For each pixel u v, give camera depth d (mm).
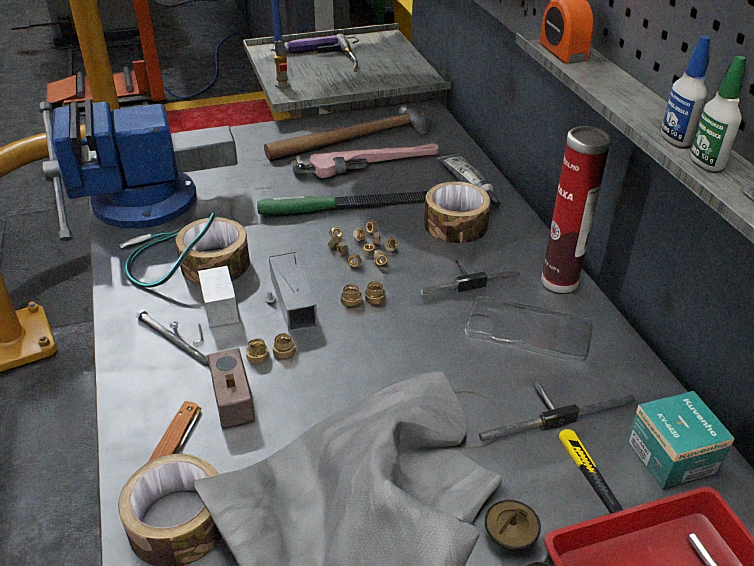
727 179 740
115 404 906
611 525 757
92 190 1164
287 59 1639
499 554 755
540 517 788
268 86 1532
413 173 1327
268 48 1686
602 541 761
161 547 718
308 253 1143
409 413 807
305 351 979
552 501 804
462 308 1047
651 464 826
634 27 905
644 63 900
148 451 852
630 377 946
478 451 855
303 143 1364
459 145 1407
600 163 943
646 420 819
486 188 1246
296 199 1211
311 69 1599
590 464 834
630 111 853
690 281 917
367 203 1234
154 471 775
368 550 717
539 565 718
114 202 1201
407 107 1476
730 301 855
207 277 1025
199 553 744
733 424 889
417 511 702
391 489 714
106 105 1179
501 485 819
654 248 975
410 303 1054
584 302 1058
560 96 1130
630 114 847
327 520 768
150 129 1141
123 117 1167
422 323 1022
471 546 701
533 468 837
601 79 920
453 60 1500
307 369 953
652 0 864
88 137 1098
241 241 1081
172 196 1222
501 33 1277
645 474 831
